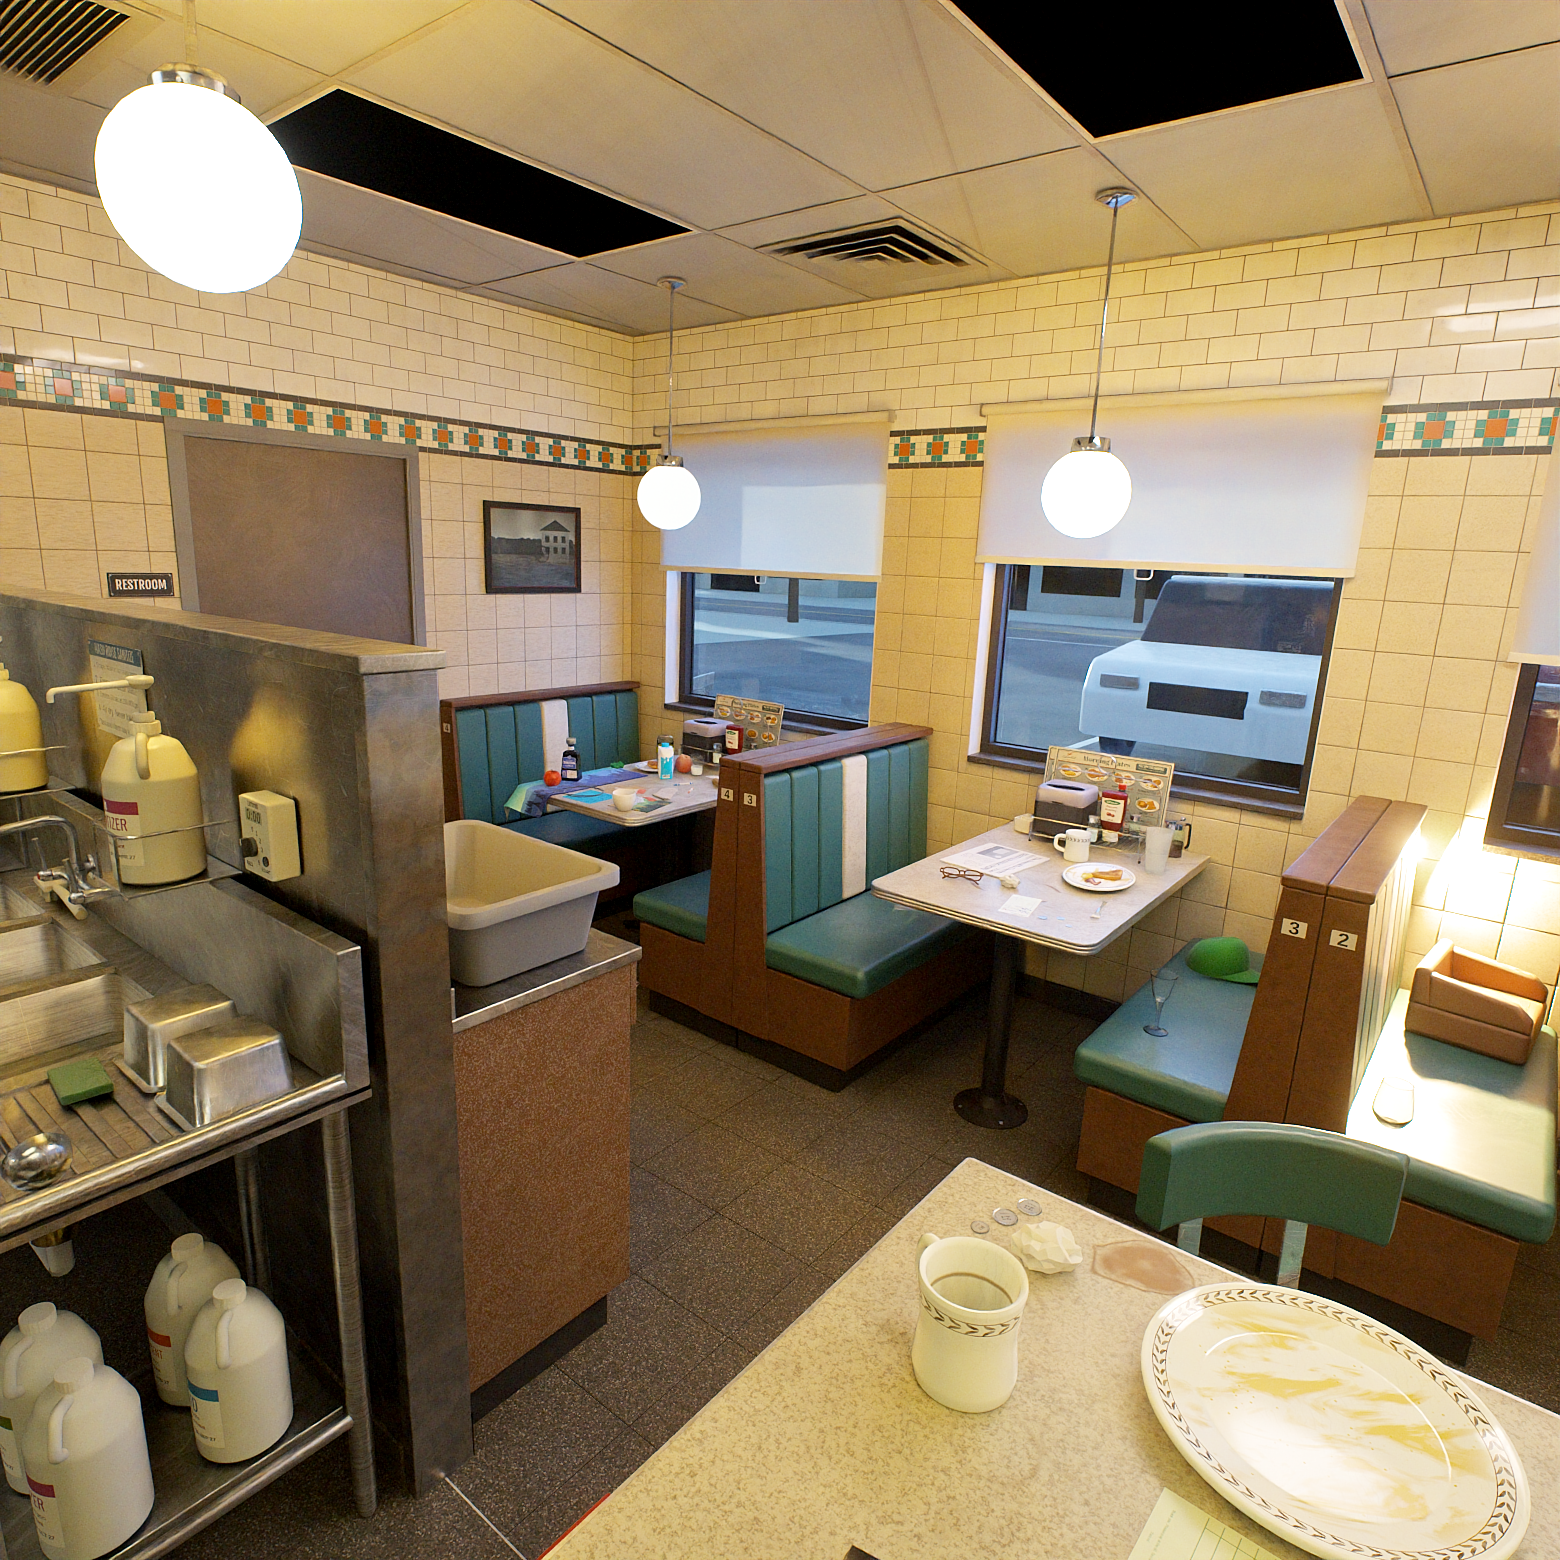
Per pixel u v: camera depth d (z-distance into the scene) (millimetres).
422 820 1530
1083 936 2599
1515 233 2628
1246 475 3122
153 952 1989
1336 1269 2277
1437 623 2884
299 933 1539
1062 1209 961
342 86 2193
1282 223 2836
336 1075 1522
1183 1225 1317
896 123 2295
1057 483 2797
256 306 3384
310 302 3523
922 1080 3290
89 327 3019
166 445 3240
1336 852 2394
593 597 4806
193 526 3364
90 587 3147
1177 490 3260
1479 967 2841
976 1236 918
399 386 3841
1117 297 3302
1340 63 1934
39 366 2939
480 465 4186
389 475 3887
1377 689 3009
